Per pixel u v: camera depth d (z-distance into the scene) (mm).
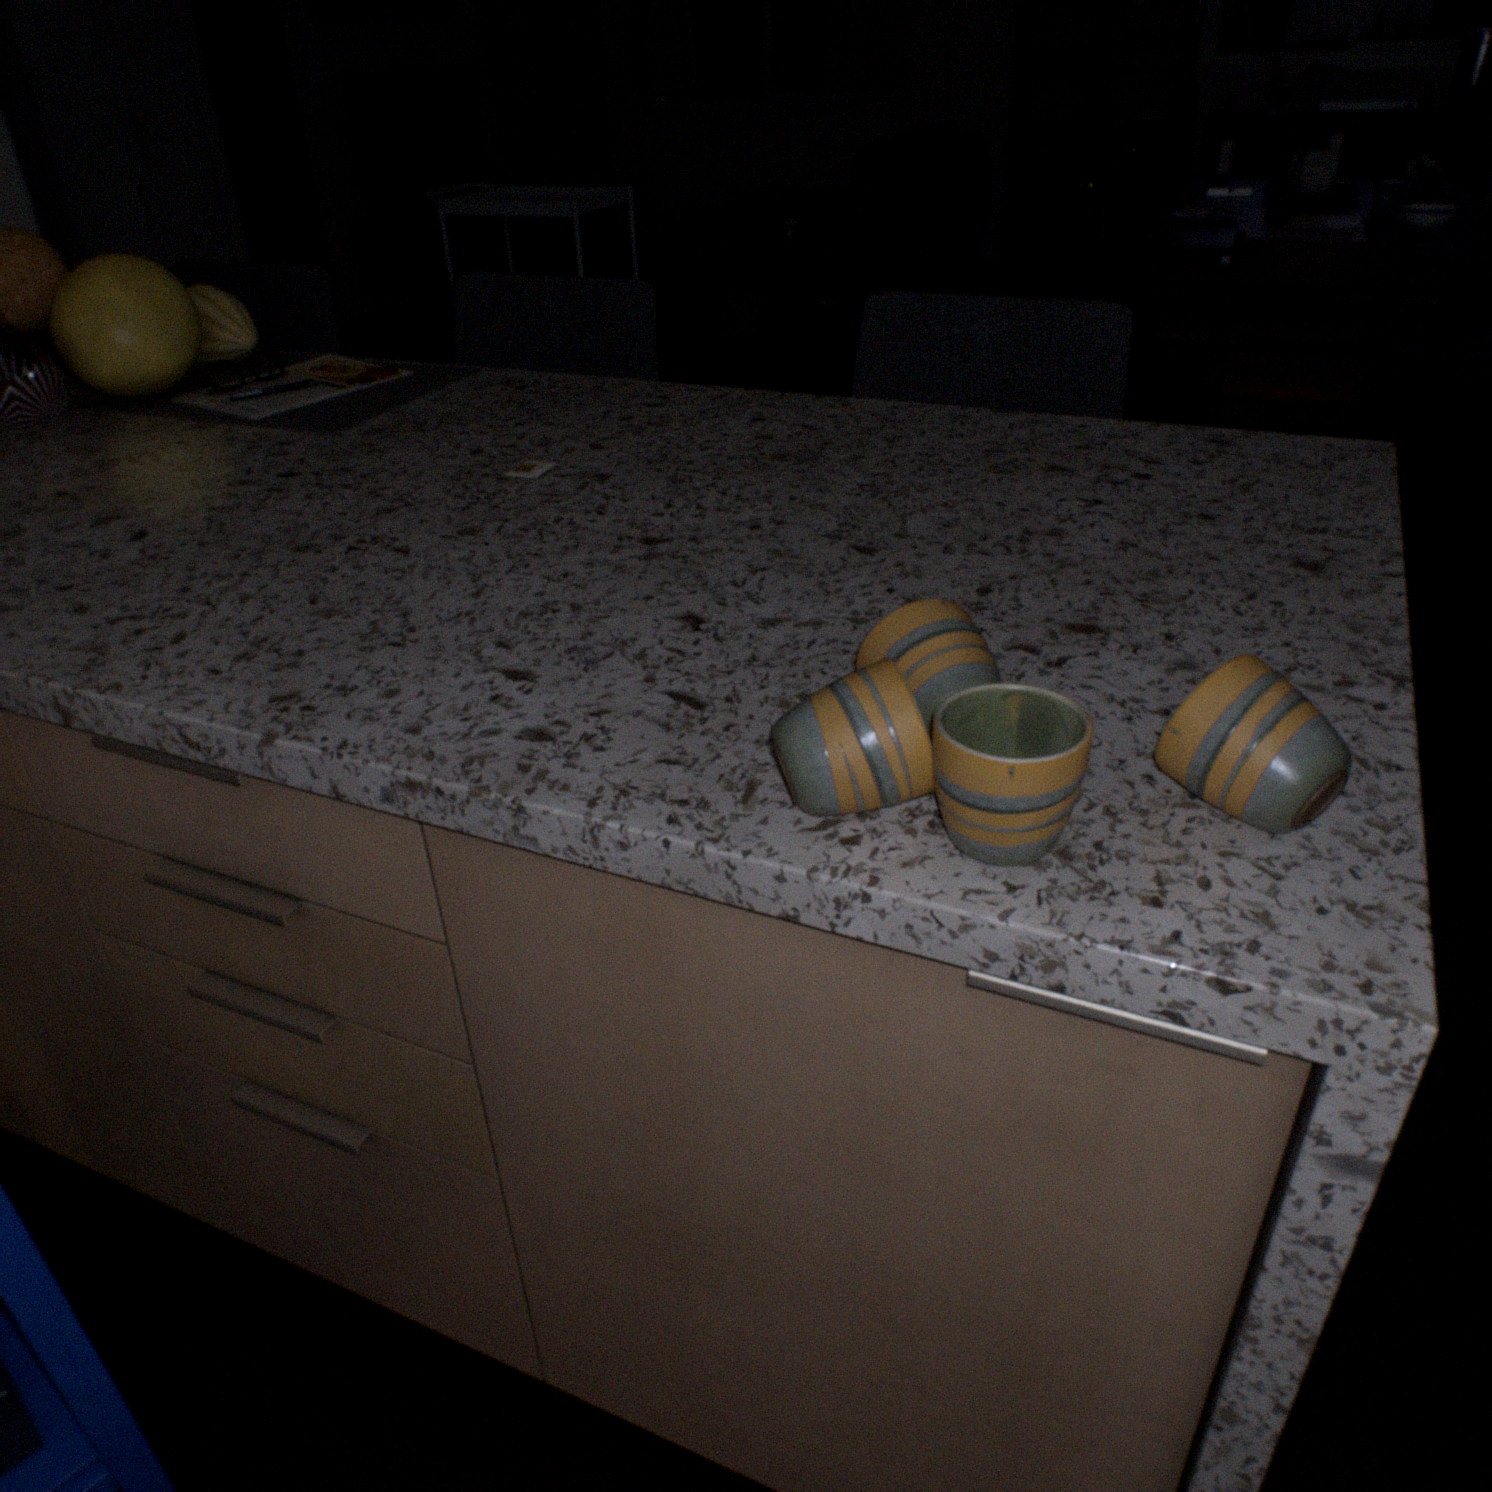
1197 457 1276
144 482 1346
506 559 1104
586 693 874
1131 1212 738
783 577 1043
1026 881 664
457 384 1672
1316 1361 1331
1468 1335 1350
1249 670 679
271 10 5709
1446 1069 1685
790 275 5948
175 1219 1554
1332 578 996
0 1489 1127
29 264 1675
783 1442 1078
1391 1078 581
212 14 5420
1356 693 829
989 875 670
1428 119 5746
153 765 961
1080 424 1394
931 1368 918
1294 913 632
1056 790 628
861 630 946
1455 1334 1352
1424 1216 1484
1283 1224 658
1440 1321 1366
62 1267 1499
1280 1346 707
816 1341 969
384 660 934
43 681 927
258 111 5751
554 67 7787
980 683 735
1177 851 682
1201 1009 609
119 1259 1505
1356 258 2771
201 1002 1134
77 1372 1078
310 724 850
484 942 888
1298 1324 692
